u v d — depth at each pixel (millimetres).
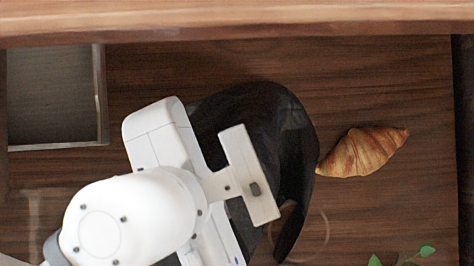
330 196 983
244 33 550
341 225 982
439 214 982
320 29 541
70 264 528
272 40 992
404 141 986
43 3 521
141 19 512
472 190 982
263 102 926
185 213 583
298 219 954
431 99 989
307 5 514
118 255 514
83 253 523
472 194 982
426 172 985
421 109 988
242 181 637
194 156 702
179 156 657
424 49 991
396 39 992
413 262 980
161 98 989
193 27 517
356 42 992
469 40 972
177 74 990
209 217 684
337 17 512
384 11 512
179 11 513
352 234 981
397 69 990
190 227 597
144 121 667
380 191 984
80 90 986
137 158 669
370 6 513
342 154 955
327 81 990
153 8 520
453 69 1053
